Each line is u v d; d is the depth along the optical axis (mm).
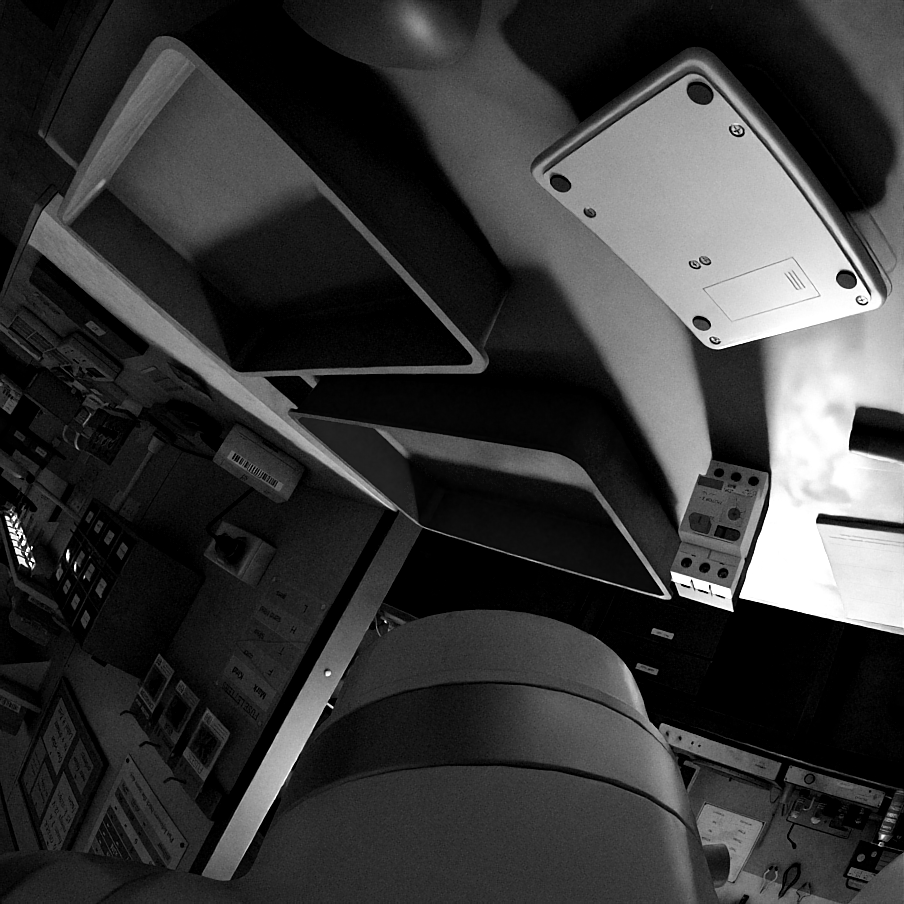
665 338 346
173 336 684
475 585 3332
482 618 143
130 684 1115
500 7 200
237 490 1253
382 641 145
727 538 379
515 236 334
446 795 71
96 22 281
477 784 72
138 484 1646
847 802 1337
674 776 89
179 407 993
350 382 620
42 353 1342
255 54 238
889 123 154
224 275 558
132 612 1039
